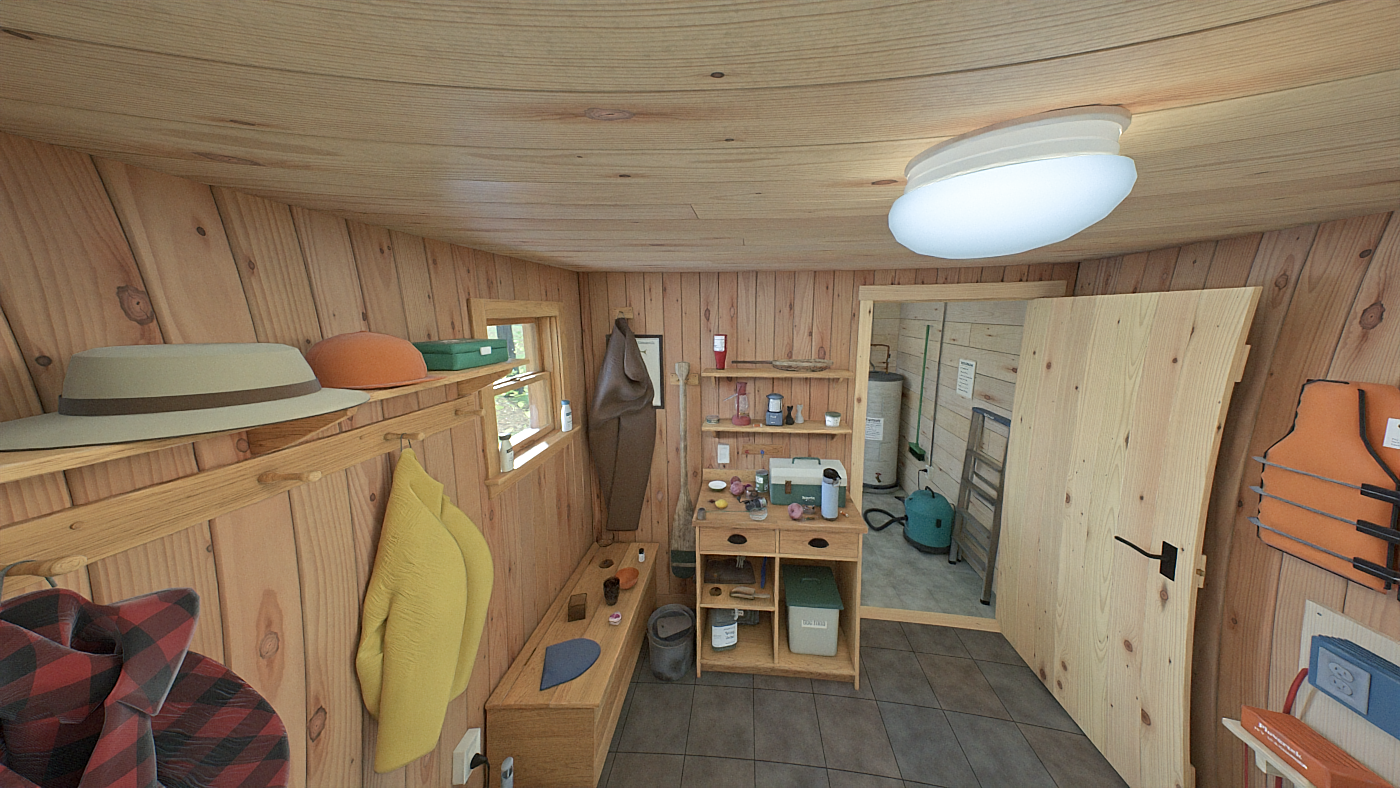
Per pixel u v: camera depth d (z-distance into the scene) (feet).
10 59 1.623
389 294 3.925
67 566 2.203
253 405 2.261
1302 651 4.948
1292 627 5.040
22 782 2.146
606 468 8.114
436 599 3.954
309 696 3.523
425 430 4.238
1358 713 4.522
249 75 1.467
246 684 2.752
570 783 5.609
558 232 3.787
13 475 1.798
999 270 7.388
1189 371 5.157
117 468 2.557
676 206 2.766
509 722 5.523
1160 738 5.817
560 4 1.005
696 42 1.109
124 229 2.590
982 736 6.680
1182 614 5.373
